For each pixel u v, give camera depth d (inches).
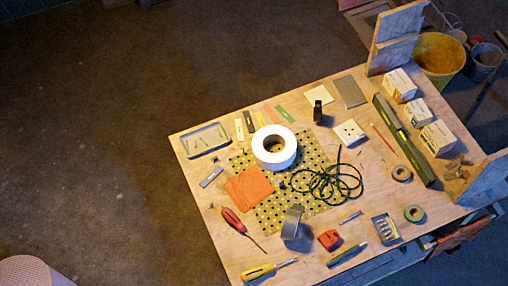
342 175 57.04
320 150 58.50
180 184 92.09
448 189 56.21
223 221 54.45
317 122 60.38
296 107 61.39
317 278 51.52
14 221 88.74
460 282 83.60
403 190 56.16
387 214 54.32
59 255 85.83
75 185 92.02
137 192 91.35
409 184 56.51
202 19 110.97
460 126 60.09
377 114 60.90
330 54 106.31
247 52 106.59
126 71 104.25
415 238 53.72
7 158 94.67
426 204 55.36
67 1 112.81
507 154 45.88
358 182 56.63
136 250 86.23
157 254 85.90
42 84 102.72
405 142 56.81
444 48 97.92
